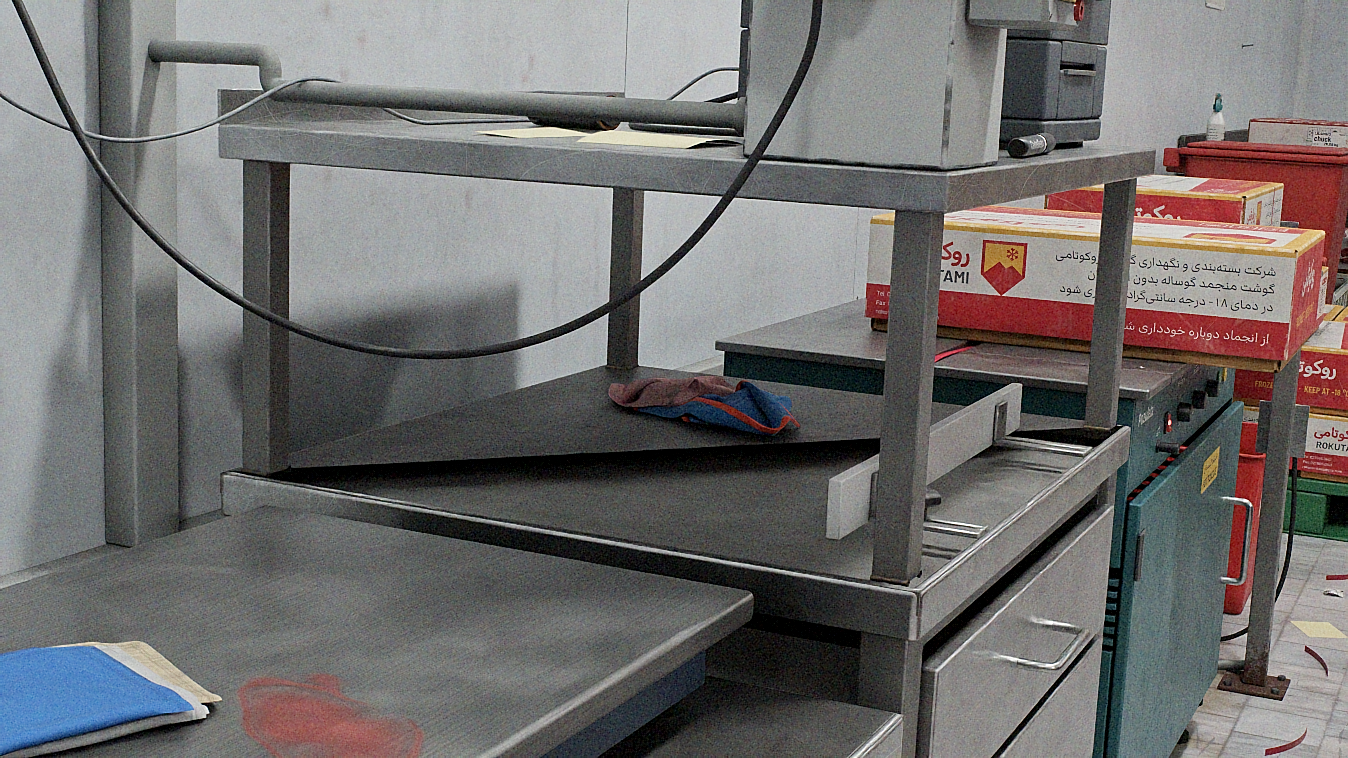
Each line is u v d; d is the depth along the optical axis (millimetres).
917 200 1288
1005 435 1909
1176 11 6129
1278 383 3308
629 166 1385
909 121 1288
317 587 1274
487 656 1144
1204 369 2749
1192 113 6626
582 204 2457
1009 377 2318
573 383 2116
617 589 1301
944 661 1418
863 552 1505
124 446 1656
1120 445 1956
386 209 2039
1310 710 3303
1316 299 2711
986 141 1368
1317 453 4547
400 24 2023
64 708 977
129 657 1089
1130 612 2305
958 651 1446
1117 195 1934
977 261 2560
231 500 1603
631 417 1930
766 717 1309
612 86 2497
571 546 1455
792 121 1327
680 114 1388
